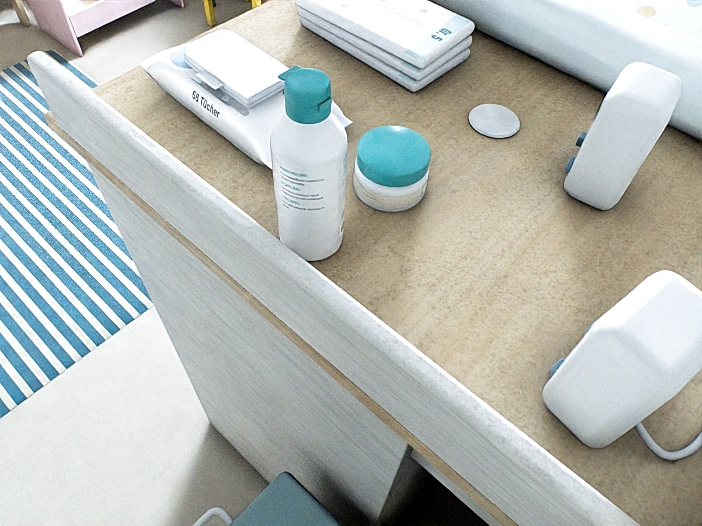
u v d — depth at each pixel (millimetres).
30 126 1915
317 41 694
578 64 636
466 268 495
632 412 338
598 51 613
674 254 515
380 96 634
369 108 621
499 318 466
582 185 526
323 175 406
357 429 527
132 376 1395
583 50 623
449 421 342
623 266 504
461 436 343
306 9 670
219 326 664
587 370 351
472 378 433
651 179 573
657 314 332
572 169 527
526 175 568
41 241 1625
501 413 417
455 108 627
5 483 1231
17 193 1731
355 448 573
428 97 637
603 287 489
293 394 615
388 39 620
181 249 575
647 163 587
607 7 630
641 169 581
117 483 1243
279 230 485
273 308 445
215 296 594
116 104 607
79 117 502
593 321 468
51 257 1593
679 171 582
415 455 504
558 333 460
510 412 418
